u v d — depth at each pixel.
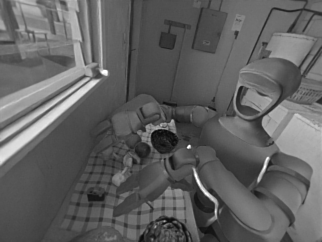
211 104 2.829
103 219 0.390
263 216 0.224
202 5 2.075
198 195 0.582
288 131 1.400
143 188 0.342
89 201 0.417
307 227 1.174
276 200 0.254
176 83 2.624
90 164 0.525
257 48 2.398
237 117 0.427
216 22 2.084
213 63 2.481
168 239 0.301
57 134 0.434
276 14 2.182
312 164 1.182
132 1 1.836
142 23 2.144
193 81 2.621
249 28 2.249
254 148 0.375
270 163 0.353
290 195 0.264
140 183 0.359
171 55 2.384
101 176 0.493
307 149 1.228
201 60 2.447
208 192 0.270
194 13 2.116
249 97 1.955
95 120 0.744
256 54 2.444
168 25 2.173
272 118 1.557
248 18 2.184
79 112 0.555
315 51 1.993
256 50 2.413
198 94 2.751
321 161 1.130
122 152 0.601
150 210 0.430
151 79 2.564
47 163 0.407
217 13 2.032
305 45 1.843
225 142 0.417
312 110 1.483
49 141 0.402
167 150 0.594
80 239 0.327
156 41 2.271
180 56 2.350
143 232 0.358
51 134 0.406
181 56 2.400
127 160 0.524
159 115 0.479
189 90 2.702
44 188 0.411
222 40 2.311
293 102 1.614
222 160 0.419
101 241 0.323
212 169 0.299
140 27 2.057
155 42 2.277
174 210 0.443
